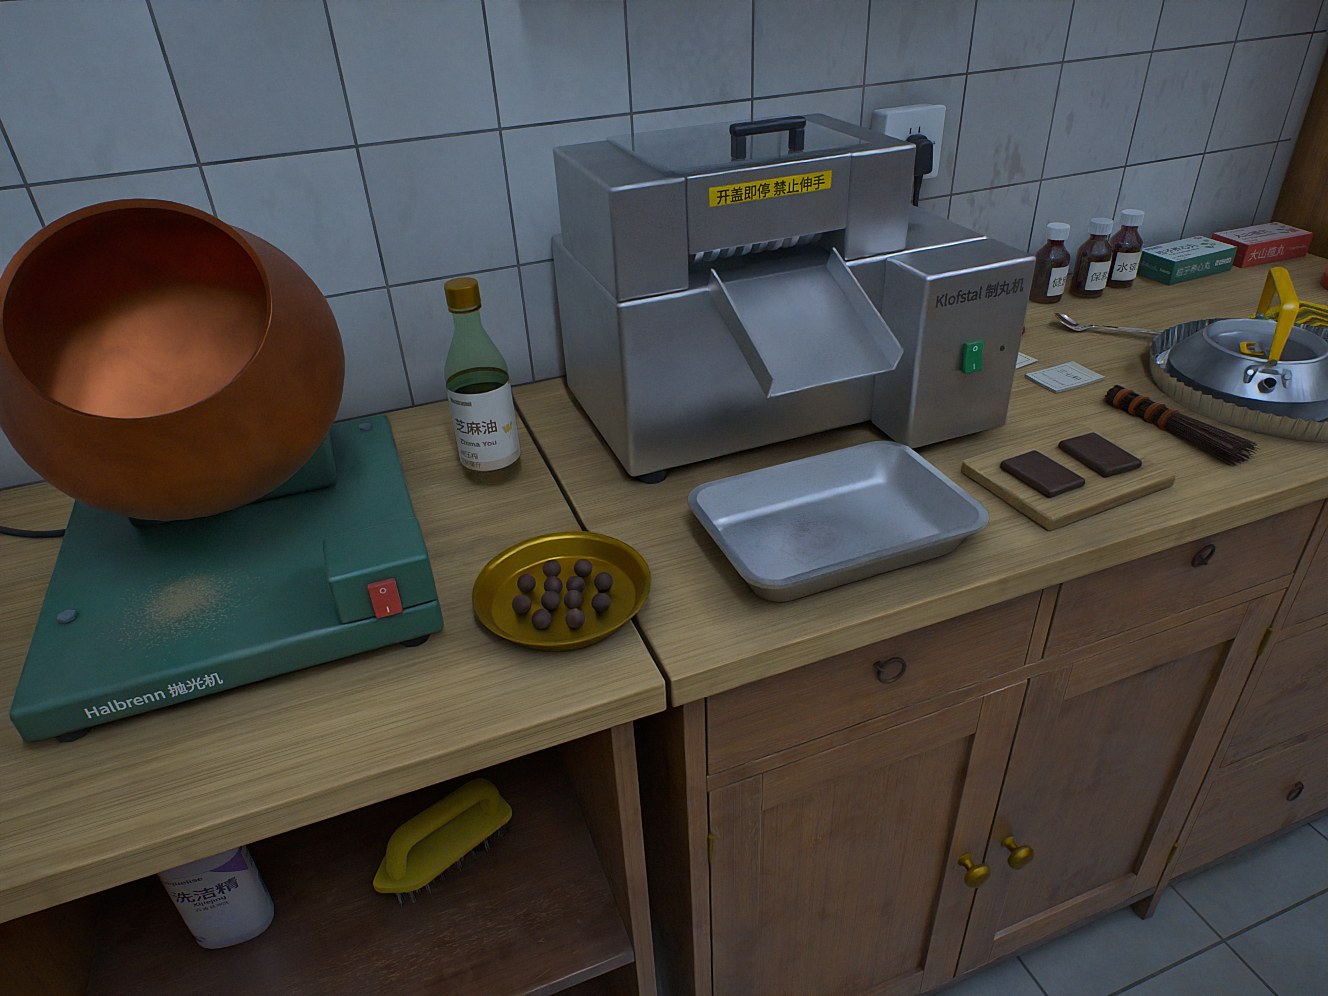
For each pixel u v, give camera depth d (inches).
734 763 31.98
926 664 33.19
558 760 44.17
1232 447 35.22
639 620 29.13
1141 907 54.35
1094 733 41.18
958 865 42.17
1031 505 32.60
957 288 32.82
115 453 24.28
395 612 26.80
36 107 31.84
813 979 43.33
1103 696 39.77
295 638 26.50
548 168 39.38
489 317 41.82
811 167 31.29
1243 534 36.64
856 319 32.05
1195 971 51.85
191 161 34.38
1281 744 48.79
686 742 30.37
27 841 22.97
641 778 39.26
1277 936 53.36
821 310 32.12
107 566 29.85
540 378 44.35
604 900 37.81
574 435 39.60
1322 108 53.24
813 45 40.92
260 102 34.23
